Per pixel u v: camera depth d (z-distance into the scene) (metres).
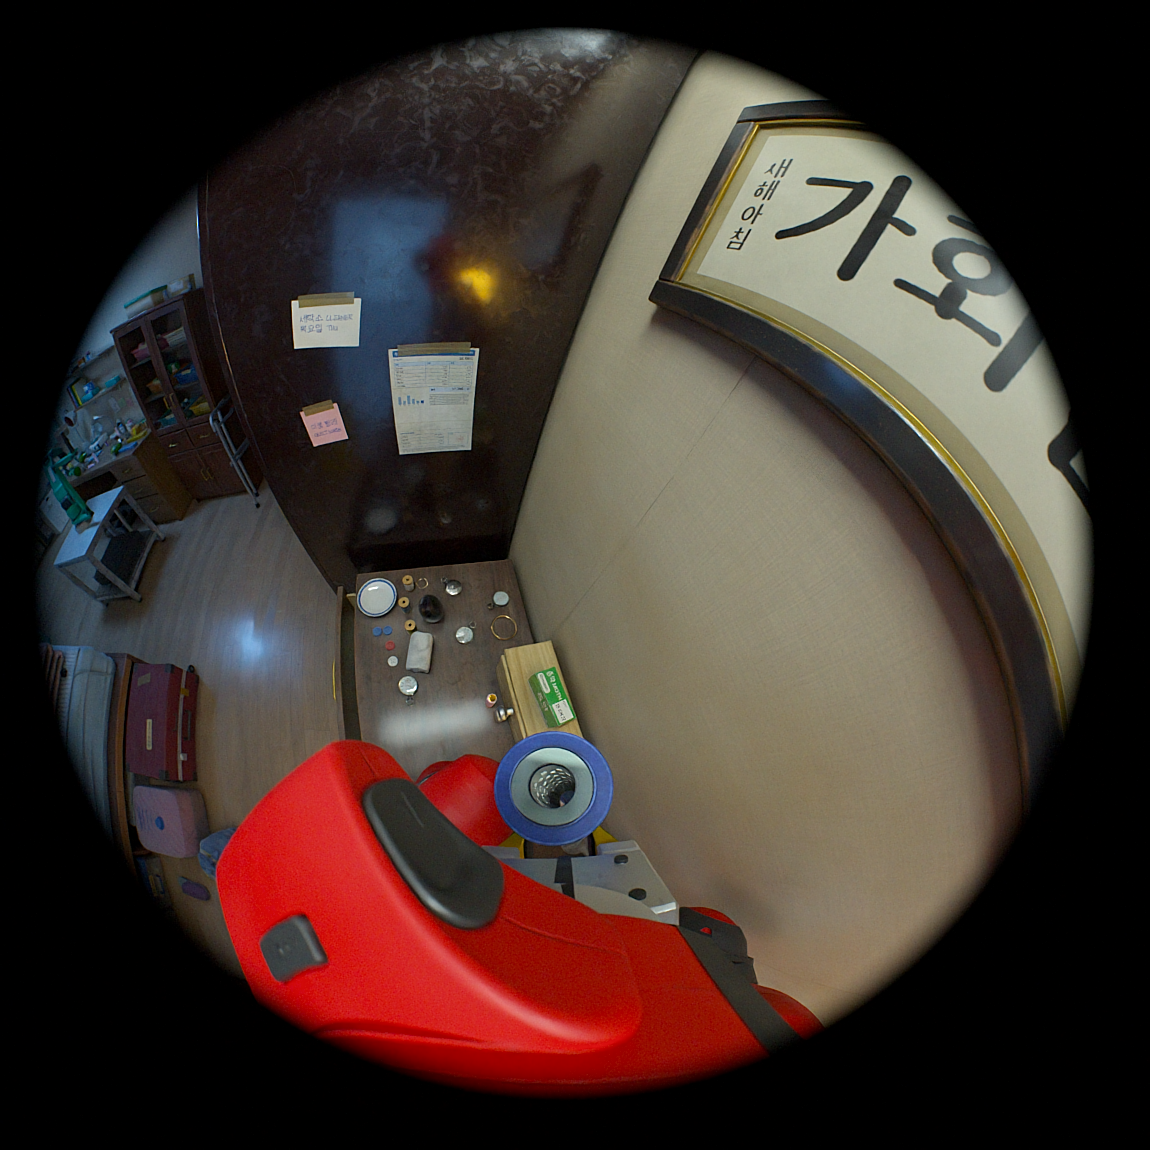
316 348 0.246
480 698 0.585
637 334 0.266
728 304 0.141
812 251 0.071
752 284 0.122
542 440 0.564
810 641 0.149
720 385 0.192
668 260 0.172
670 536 0.277
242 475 1.098
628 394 0.304
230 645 0.856
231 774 0.537
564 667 0.567
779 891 0.113
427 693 0.550
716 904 0.173
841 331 0.084
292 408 0.296
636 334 0.268
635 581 0.337
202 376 0.573
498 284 0.281
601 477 0.382
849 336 0.081
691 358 0.211
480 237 0.212
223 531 1.118
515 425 0.515
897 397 0.069
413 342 0.313
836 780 0.111
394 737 0.469
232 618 0.928
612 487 0.361
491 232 0.210
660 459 0.276
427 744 0.487
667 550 0.283
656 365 0.253
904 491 0.084
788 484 0.158
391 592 0.640
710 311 0.157
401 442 0.452
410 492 0.559
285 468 0.369
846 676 0.121
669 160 0.113
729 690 0.216
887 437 0.079
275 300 0.156
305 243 0.119
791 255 0.085
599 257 0.272
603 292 0.302
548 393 0.475
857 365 0.084
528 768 0.140
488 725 0.555
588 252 0.263
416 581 0.693
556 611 0.577
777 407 0.152
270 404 0.267
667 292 0.188
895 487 0.089
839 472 0.122
